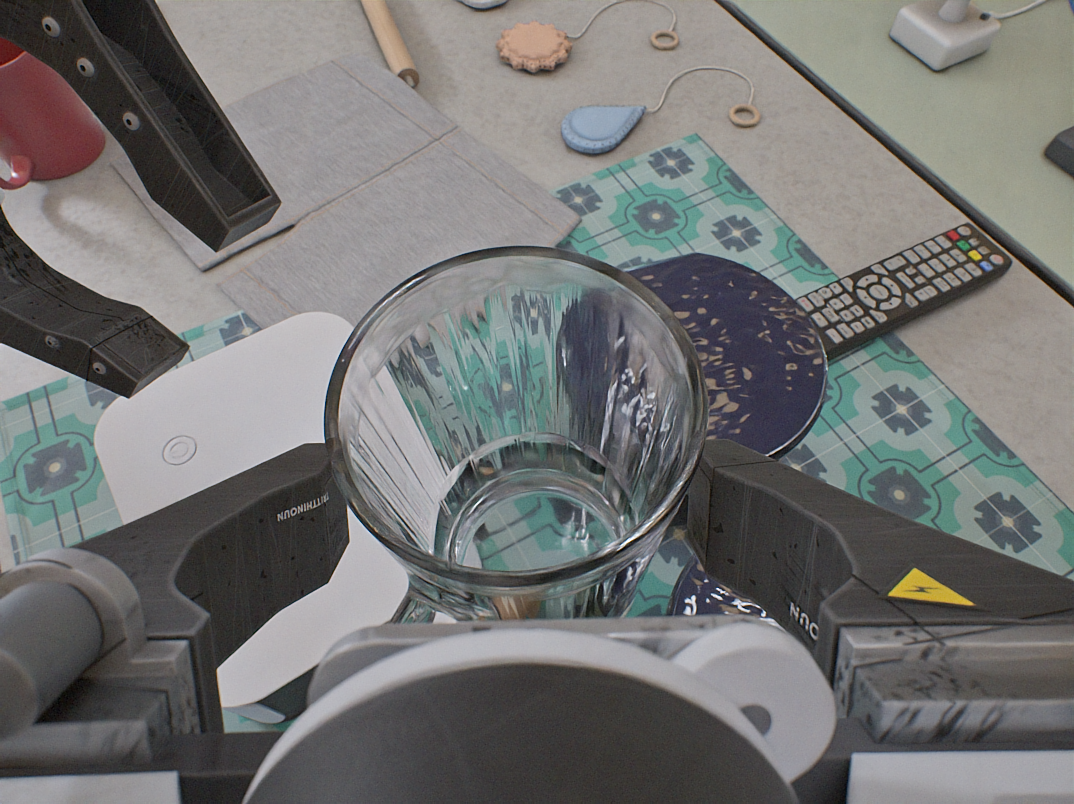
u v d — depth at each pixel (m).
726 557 0.149
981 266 0.537
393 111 0.641
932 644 0.089
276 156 0.608
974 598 0.098
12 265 0.226
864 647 0.088
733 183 0.606
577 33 0.713
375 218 0.574
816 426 0.487
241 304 0.526
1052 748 0.082
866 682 0.084
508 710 0.053
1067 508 0.459
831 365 0.513
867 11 0.739
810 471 0.470
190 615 0.093
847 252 0.570
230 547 0.125
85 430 0.477
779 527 0.134
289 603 0.143
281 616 0.348
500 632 0.063
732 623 0.071
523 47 0.674
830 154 0.628
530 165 0.616
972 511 0.457
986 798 0.074
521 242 0.562
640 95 0.666
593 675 0.058
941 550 0.112
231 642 0.126
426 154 0.613
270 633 0.344
